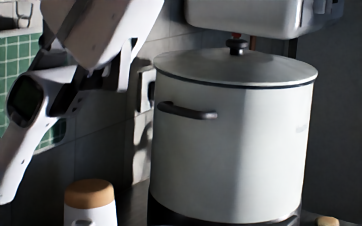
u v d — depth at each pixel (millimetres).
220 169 961
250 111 944
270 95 947
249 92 937
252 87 931
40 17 961
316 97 1954
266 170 974
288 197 1017
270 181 982
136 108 1248
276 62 1030
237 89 934
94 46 539
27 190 996
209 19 1301
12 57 832
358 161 1923
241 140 951
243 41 1047
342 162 1947
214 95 941
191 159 972
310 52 1942
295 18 1228
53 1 569
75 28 549
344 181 1953
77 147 1095
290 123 982
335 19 1472
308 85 1006
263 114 950
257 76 952
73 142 1083
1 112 829
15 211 978
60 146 1053
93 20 537
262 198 982
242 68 975
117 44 537
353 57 1882
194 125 961
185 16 1332
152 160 1059
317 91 1950
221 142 952
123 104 1204
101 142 1158
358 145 1916
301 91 987
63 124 949
